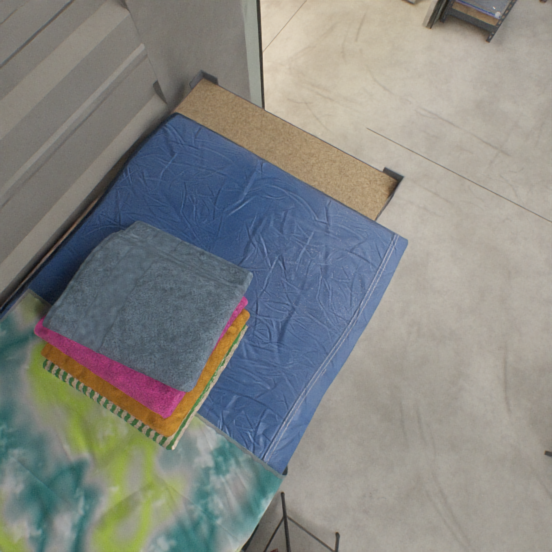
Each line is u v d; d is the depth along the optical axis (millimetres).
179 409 388
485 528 1759
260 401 420
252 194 479
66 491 395
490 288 2110
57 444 409
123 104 488
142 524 385
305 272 451
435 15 2597
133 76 477
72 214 518
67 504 391
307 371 429
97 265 410
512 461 1843
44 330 395
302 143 525
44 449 408
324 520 1780
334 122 2468
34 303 458
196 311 394
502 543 1740
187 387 367
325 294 446
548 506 1782
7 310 457
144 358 377
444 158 2371
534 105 2483
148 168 495
